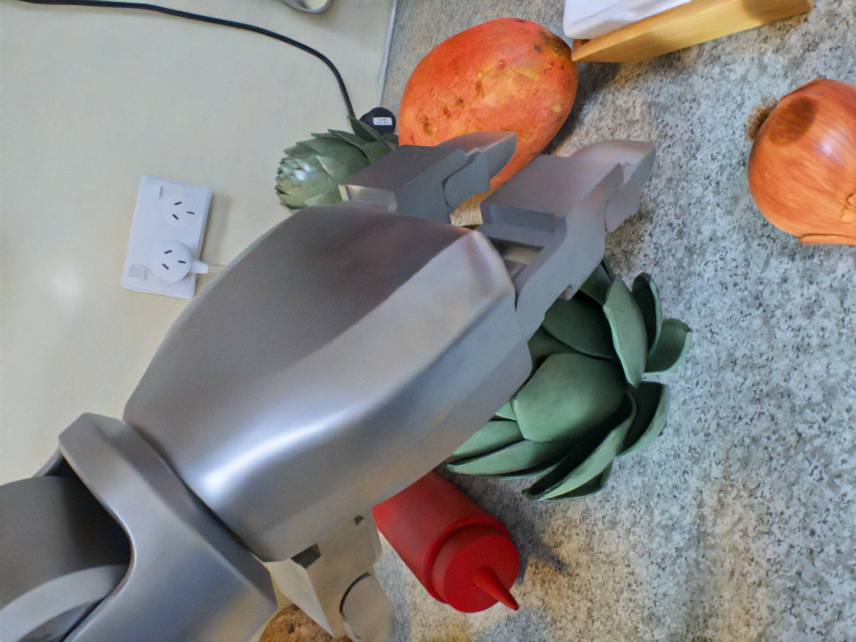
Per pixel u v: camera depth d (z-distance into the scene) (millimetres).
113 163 547
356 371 105
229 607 94
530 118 279
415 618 389
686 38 225
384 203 177
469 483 358
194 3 589
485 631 311
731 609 178
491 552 279
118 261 545
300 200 467
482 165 199
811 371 171
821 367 168
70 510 99
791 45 190
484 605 281
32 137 511
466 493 359
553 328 190
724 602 182
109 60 547
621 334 179
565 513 272
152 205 532
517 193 150
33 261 508
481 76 272
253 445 100
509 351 122
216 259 589
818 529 157
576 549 260
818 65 179
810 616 151
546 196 145
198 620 90
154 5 553
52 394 508
